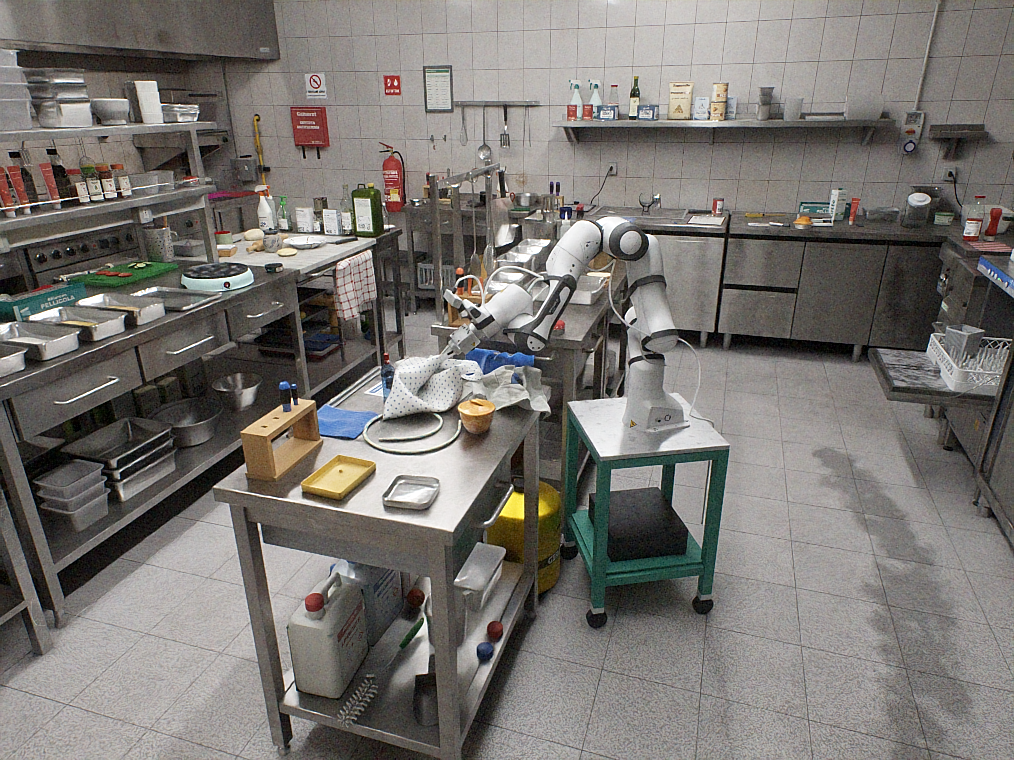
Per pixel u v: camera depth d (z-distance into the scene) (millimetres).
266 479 1621
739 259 4556
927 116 4543
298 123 5860
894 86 4537
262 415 3418
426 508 1505
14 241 2509
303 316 3802
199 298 2951
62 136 2532
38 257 4207
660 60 4895
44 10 3850
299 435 1788
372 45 5487
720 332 4771
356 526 1507
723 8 4667
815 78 4652
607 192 5338
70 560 2414
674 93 4862
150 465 2788
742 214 4922
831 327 4536
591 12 4920
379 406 2000
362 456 1726
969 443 3106
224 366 4035
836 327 4527
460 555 1594
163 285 3161
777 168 4917
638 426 2272
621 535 2334
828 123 4463
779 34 4624
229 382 3554
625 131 5137
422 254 5884
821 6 4501
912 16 4380
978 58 4357
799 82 4688
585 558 2405
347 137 5836
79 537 2498
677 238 4628
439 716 1679
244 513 1632
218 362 4096
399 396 1914
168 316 2723
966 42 4347
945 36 4366
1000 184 4560
